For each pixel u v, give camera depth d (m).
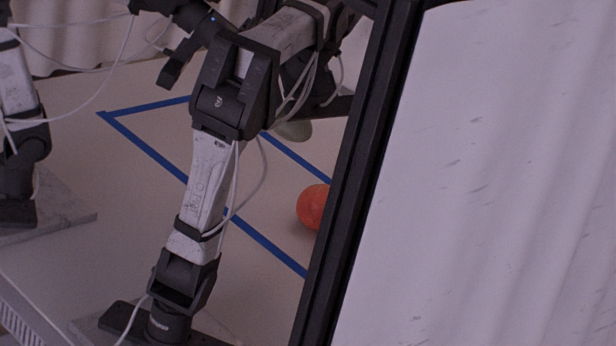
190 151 2.455
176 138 2.486
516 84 1.469
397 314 1.574
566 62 1.531
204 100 1.756
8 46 1.996
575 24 1.503
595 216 1.815
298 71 2.028
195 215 1.818
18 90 2.044
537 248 1.742
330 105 1.991
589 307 1.947
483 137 1.477
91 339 1.889
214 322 1.987
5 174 2.114
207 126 1.760
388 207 1.434
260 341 2.000
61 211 2.156
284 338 2.019
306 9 1.860
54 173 2.284
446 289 1.603
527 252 1.700
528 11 1.406
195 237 1.820
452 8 1.325
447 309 1.641
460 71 1.393
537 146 1.588
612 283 1.979
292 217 2.331
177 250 1.848
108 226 2.179
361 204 1.423
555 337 1.936
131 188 2.297
